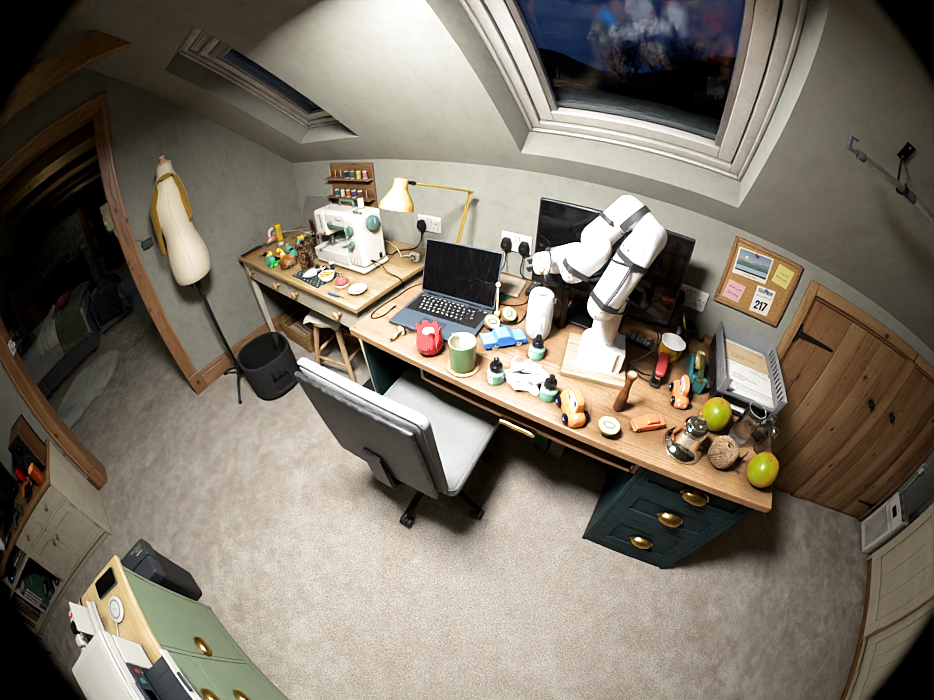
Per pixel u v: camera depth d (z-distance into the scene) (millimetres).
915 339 455
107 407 1590
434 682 784
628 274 682
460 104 879
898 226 279
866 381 718
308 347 2133
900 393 572
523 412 906
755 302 960
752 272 916
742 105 499
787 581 842
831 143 309
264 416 1734
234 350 2034
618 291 718
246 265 1808
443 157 1330
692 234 997
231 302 1915
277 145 1596
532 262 989
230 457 1489
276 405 1805
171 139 1080
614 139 935
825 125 285
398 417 704
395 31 572
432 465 820
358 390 741
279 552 1140
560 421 868
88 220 4650
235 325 1999
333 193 1873
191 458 1435
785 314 904
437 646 907
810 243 664
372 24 547
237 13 425
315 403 872
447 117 981
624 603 1003
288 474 1461
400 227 1747
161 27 341
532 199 1275
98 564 676
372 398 725
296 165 1907
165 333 1491
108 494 1061
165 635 394
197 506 1219
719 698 511
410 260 1557
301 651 806
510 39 645
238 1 373
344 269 1540
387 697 712
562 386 965
